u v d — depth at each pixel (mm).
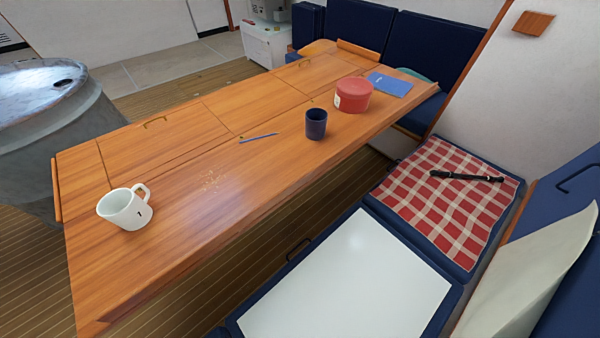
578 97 733
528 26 724
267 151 727
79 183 646
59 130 757
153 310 1042
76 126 810
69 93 767
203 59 2952
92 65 2792
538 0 693
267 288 695
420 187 948
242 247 1241
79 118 810
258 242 1260
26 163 737
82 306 437
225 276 1140
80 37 2572
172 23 3087
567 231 481
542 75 773
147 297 448
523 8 726
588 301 351
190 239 529
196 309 1044
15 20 2193
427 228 821
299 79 1051
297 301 668
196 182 644
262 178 651
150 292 443
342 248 775
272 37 2275
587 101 722
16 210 1418
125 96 2346
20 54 3192
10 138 674
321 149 731
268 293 683
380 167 1628
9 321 1014
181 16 3107
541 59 755
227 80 2549
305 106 898
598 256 397
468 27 1241
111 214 522
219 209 583
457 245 777
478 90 946
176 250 511
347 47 1259
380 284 696
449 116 1098
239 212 577
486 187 943
